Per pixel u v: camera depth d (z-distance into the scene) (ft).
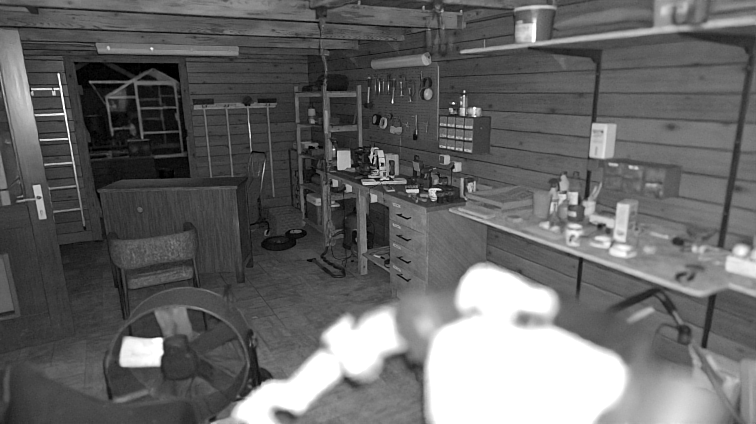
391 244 13.264
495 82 11.721
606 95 9.187
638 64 8.563
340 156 16.848
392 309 3.272
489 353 2.409
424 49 14.070
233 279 15.206
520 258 11.770
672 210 8.382
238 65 20.575
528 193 10.717
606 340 2.393
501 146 11.836
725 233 7.675
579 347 2.367
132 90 48.959
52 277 11.230
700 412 1.807
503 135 11.724
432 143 14.344
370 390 9.527
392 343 3.272
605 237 8.102
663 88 8.240
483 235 12.580
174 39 14.695
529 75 10.767
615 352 2.304
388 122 16.261
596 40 7.309
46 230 10.983
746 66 7.144
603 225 8.944
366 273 15.485
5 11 10.381
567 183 9.990
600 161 9.125
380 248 15.668
